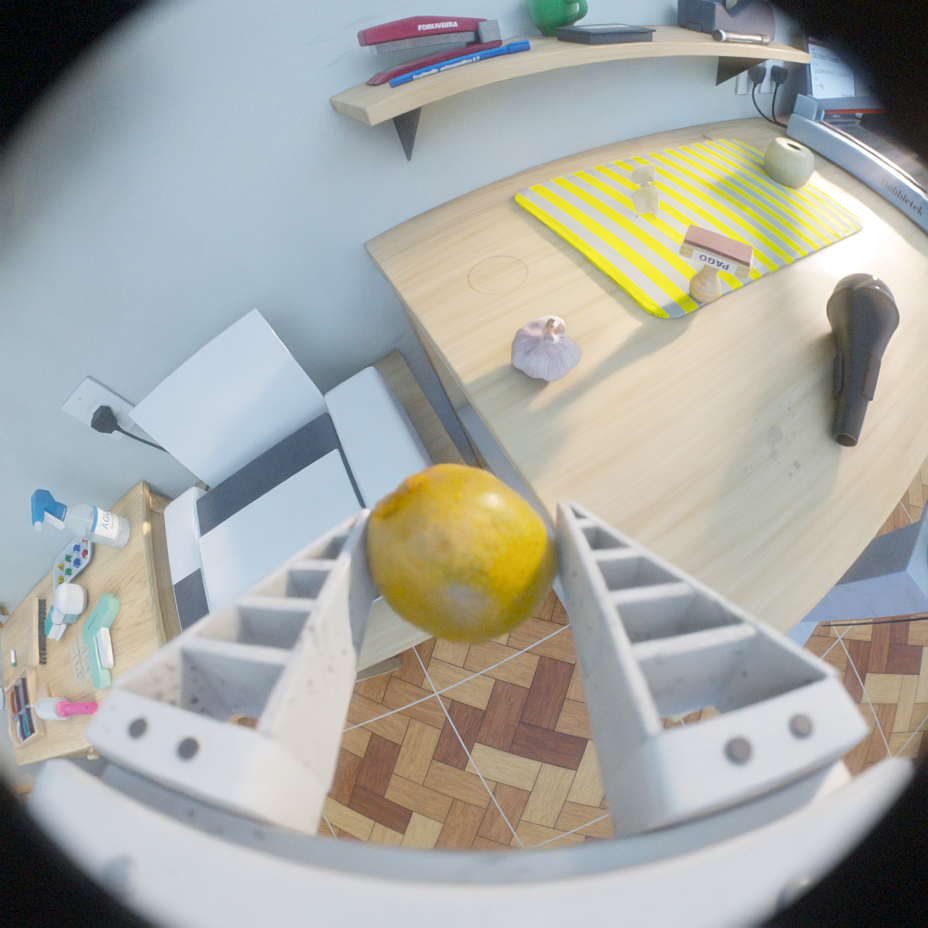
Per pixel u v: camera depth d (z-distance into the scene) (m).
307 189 0.369
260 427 0.506
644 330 0.309
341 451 0.460
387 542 0.087
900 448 0.202
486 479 0.093
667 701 0.060
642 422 0.278
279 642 0.076
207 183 0.301
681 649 0.053
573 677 0.940
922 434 0.196
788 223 0.319
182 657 0.059
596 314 0.327
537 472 0.283
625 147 0.448
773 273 0.301
